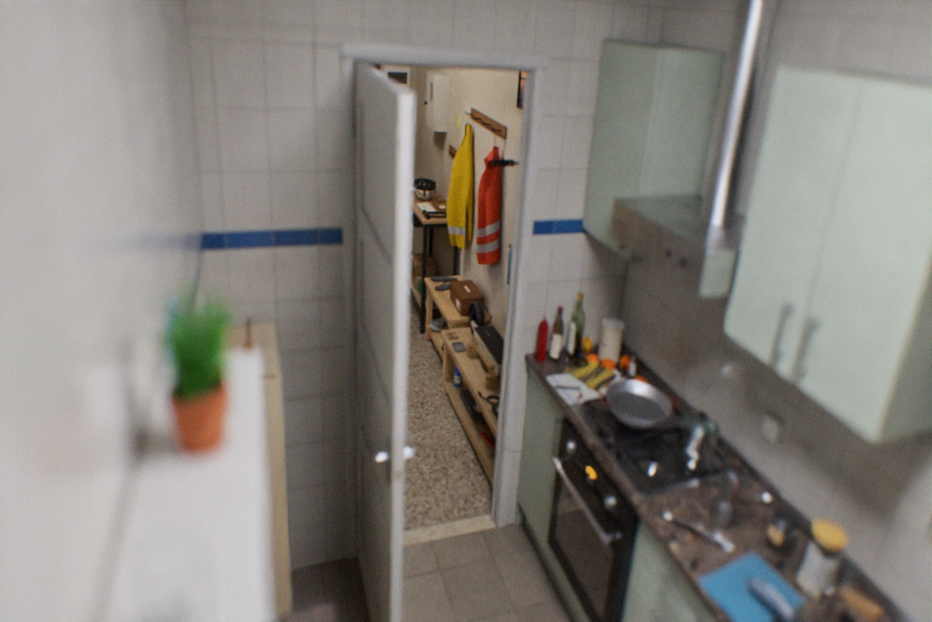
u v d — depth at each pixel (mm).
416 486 3800
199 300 2214
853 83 1635
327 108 2515
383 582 2583
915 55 1785
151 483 1006
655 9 2845
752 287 2013
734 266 2079
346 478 3101
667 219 2322
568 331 3274
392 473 2176
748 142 2411
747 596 1947
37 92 692
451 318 4663
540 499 3198
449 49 2585
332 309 2802
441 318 5306
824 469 2154
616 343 3156
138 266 1186
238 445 1105
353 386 2950
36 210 668
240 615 807
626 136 2658
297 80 2445
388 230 2085
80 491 765
